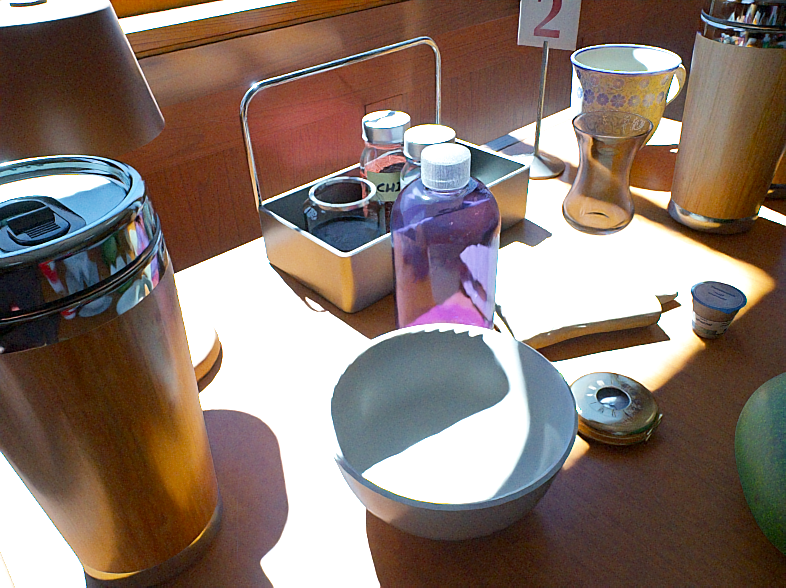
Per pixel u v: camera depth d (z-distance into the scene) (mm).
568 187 589
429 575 281
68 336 194
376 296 446
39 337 190
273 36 758
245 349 416
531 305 398
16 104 274
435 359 339
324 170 900
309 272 454
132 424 226
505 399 330
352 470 256
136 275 206
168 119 720
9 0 302
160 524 261
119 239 197
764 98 433
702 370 380
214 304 460
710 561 280
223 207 818
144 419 229
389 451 323
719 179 477
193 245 813
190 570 288
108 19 288
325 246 422
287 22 768
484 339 328
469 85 1019
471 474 312
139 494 245
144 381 223
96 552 261
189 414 255
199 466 271
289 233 452
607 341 406
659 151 646
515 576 279
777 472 260
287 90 804
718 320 390
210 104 745
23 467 228
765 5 403
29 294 183
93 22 279
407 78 925
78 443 219
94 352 202
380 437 325
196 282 486
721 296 392
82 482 231
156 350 223
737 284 451
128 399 220
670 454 330
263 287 475
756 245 492
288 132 835
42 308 186
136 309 209
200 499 278
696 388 368
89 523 247
